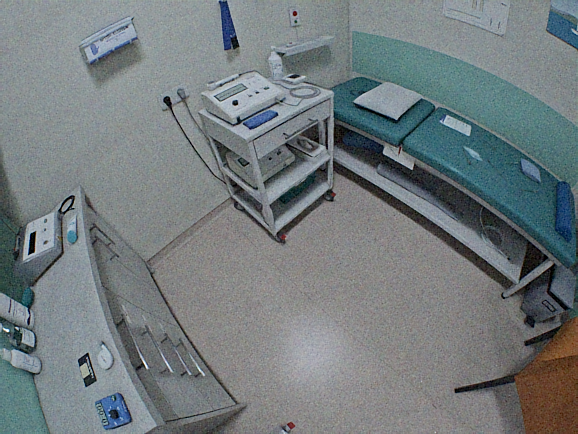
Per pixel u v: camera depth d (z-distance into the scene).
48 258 0.565
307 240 1.548
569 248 0.591
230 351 1.158
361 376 1.006
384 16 1.240
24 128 0.537
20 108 0.480
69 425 0.261
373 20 1.324
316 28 1.341
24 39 0.333
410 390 0.907
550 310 0.764
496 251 1.090
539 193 0.807
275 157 1.329
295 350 1.138
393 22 1.229
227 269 1.478
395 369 0.996
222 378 1.062
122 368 0.390
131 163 1.066
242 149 1.003
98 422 0.291
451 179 1.045
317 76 1.637
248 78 1.055
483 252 1.106
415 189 1.384
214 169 1.503
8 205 0.591
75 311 0.479
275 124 0.960
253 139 0.941
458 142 1.086
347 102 1.402
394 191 1.460
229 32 0.971
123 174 1.061
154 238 1.431
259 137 0.949
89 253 0.616
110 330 0.454
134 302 0.813
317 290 1.336
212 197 1.622
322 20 1.323
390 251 1.426
